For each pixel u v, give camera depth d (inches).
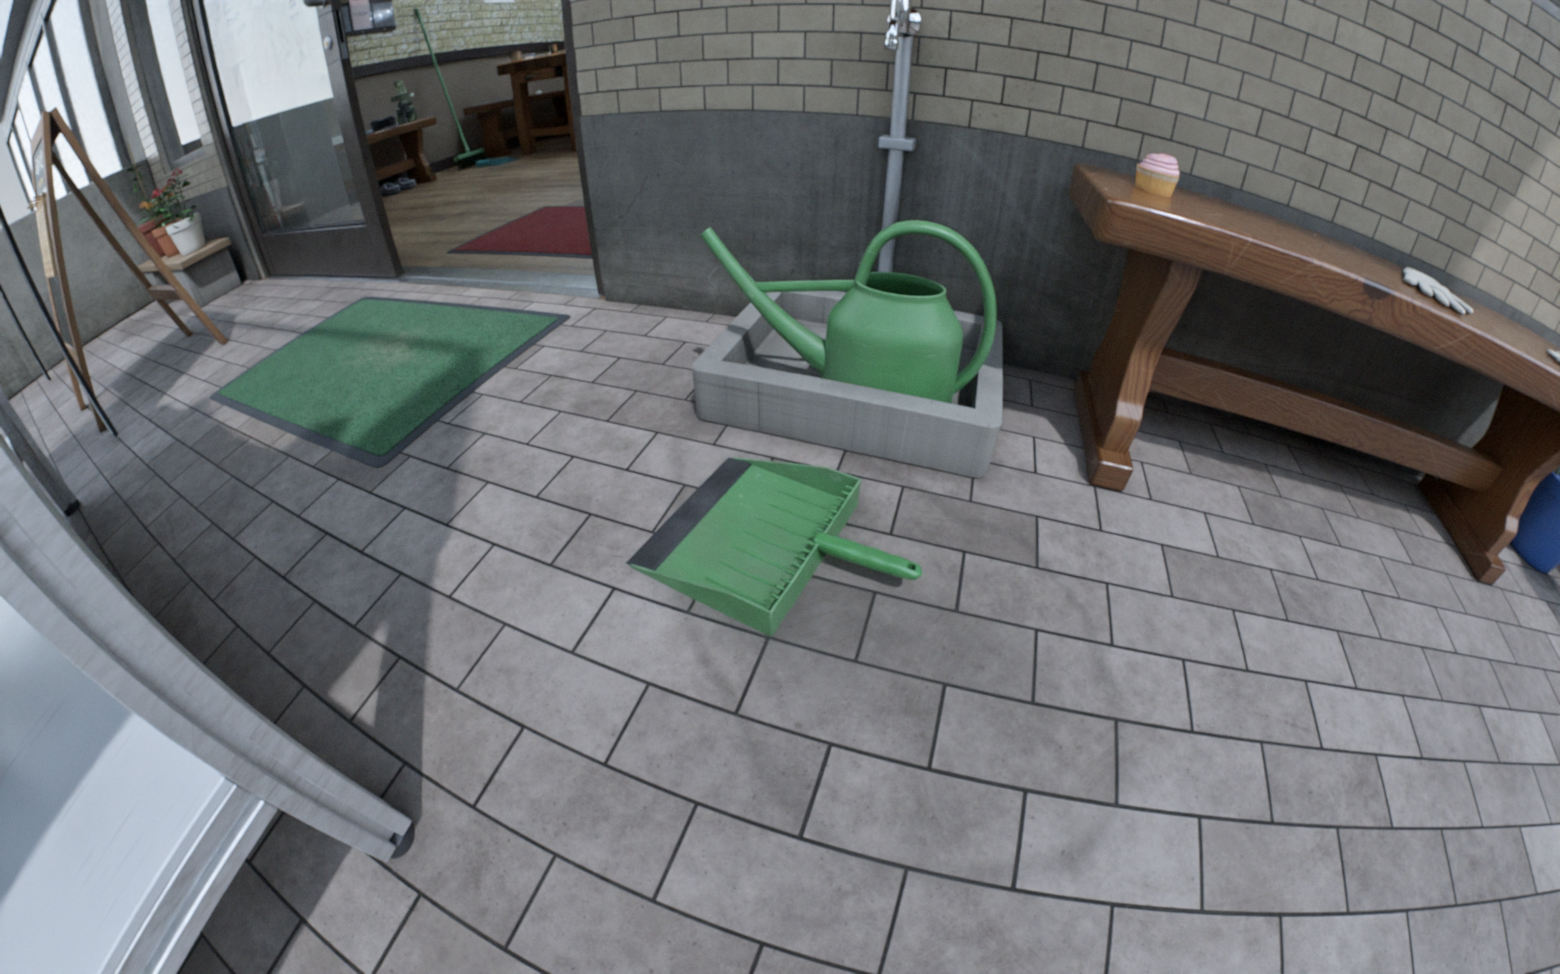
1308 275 19.39
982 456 30.74
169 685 7.87
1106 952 13.14
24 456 21.77
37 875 4.73
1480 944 7.95
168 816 7.55
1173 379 30.41
